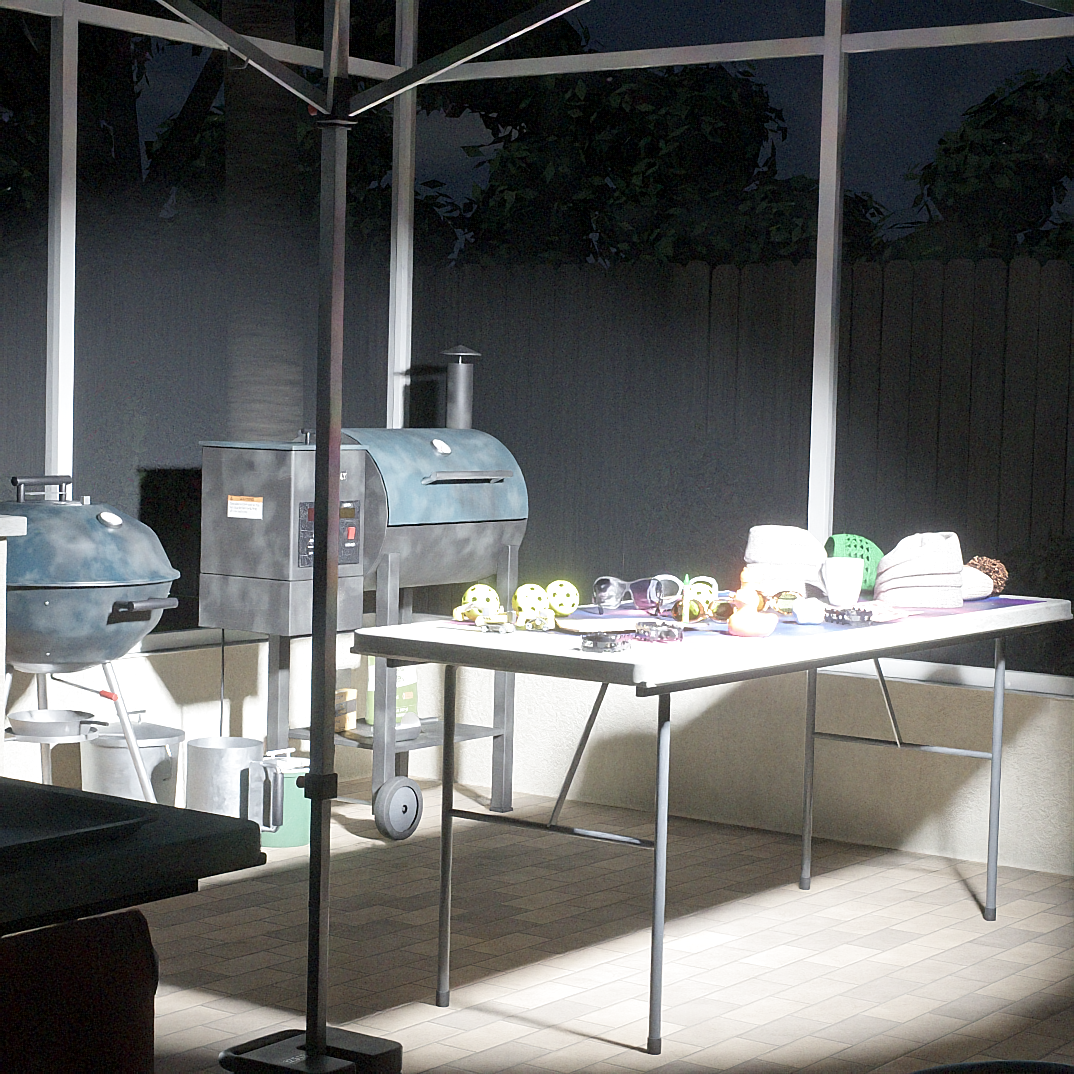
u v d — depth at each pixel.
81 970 1.518
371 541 6.105
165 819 2.431
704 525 9.728
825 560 5.140
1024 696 5.965
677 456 9.868
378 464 6.093
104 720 6.210
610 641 4.080
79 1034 1.511
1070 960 5.009
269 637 6.360
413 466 6.205
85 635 5.271
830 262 6.278
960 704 6.072
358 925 5.161
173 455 11.716
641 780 6.670
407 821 6.151
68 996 1.505
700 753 6.549
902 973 4.857
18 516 4.967
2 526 4.910
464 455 6.418
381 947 4.964
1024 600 5.388
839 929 5.244
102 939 1.541
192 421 11.958
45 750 5.689
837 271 6.298
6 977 1.469
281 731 6.364
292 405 9.852
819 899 5.552
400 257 7.154
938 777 6.116
